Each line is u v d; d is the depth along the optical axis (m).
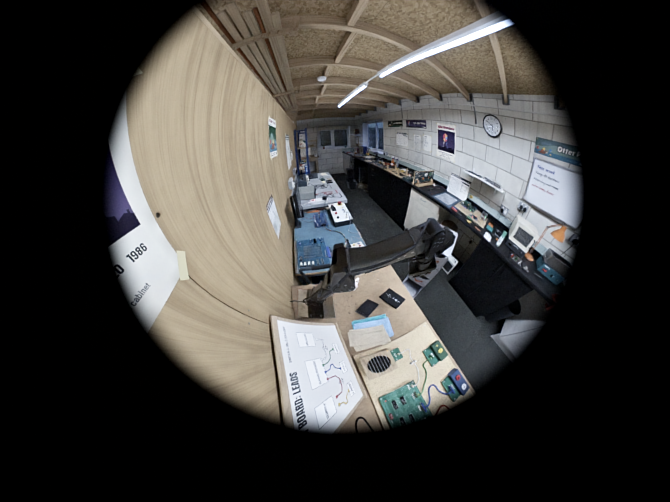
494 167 0.581
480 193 0.891
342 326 0.319
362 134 4.461
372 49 0.496
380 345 0.185
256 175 0.464
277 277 0.428
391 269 0.629
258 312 0.157
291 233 1.035
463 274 0.685
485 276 0.347
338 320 0.354
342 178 4.965
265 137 0.576
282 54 0.336
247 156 0.368
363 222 2.527
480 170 0.846
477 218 0.775
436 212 1.325
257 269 0.292
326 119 4.533
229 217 0.226
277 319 0.179
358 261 0.238
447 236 0.253
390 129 2.819
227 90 0.126
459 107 0.830
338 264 0.242
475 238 0.930
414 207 1.778
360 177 4.240
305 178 1.713
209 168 0.148
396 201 2.255
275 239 0.585
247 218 0.336
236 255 0.208
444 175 1.601
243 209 0.318
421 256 0.260
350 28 0.193
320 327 0.261
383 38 0.256
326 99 2.267
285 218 0.933
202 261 0.078
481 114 0.511
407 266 1.453
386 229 2.278
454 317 0.371
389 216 2.643
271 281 0.352
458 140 1.125
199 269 0.061
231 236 0.214
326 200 1.410
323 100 2.263
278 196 0.828
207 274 0.075
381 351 0.139
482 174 0.820
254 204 0.416
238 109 0.228
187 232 0.063
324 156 5.145
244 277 0.198
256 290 0.220
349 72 1.071
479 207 0.907
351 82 1.290
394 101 2.068
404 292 0.459
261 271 0.313
